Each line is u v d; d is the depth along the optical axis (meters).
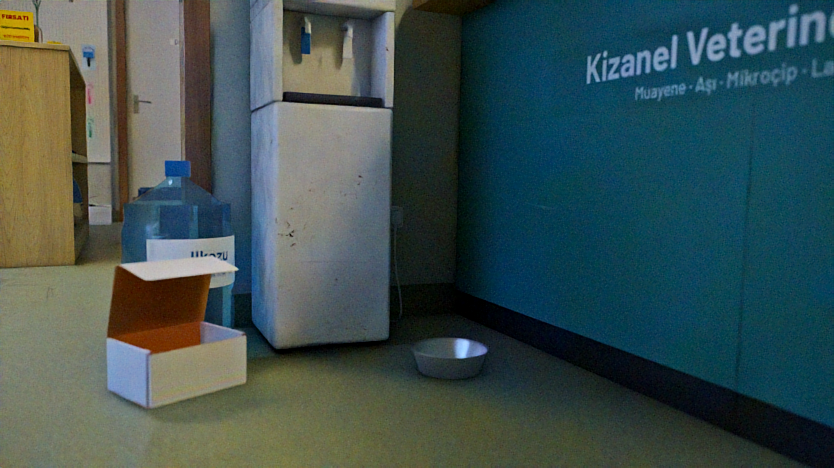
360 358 1.642
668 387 1.338
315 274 1.670
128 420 1.208
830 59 1.013
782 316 1.097
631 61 1.408
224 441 1.123
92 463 1.030
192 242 1.571
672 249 1.314
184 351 1.314
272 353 1.671
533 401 1.353
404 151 2.093
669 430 1.211
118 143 5.617
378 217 1.723
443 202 2.164
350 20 1.704
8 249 2.997
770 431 1.127
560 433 1.187
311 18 1.664
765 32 1.114
